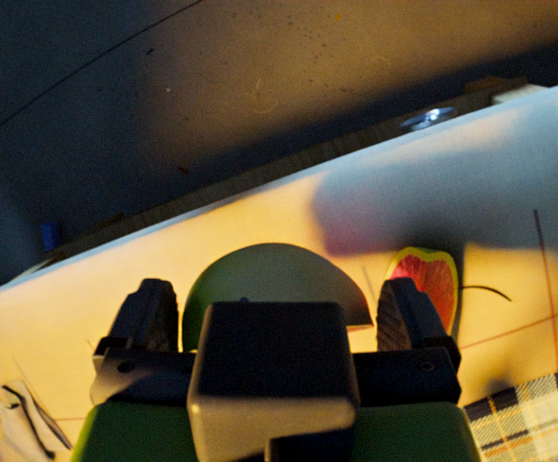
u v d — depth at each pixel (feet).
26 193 4.481
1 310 1.140
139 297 0.545
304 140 3.752
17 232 4.671
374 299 0.897
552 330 0.841
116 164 4.152
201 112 3.845
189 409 0.278
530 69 3.179
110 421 0.335
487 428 0.941
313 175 0.887
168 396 0.370
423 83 3.418
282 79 3.631
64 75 3.981
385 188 0.828
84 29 3.800
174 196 4.132
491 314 0.859
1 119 4.277
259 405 0.274
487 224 0.808
